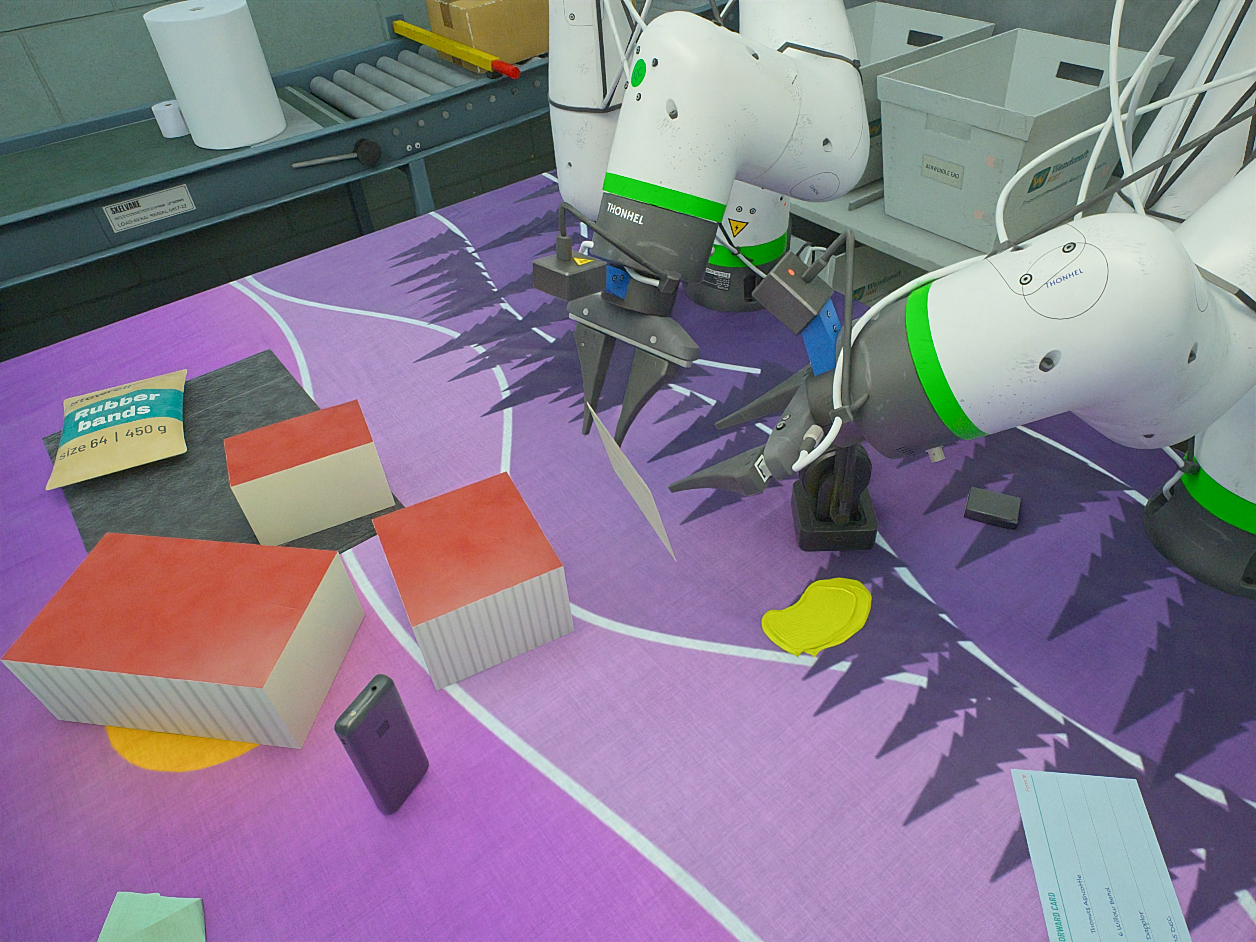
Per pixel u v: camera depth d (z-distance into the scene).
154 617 0.672
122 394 1.012
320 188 1.692
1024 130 1.436
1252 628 0.708
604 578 0.795
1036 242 0.463
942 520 0.826
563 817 0.619
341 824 0.625
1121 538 0.794
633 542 0.829
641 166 0.627
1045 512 0.826
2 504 0.933
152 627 0.665
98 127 1.813
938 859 0.580
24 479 0.965
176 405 1.006
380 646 0.750
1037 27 1.825
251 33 1.607
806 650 0.718
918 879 0.570
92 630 0.666
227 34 1.556
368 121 1.677
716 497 0.871
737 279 1.125
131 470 0.962
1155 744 0.634
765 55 0.633
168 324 1.222
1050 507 0.831
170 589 0.694
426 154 1.788
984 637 0.718
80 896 0.596
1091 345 0.433
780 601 0.761
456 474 0.925
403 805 0.634
